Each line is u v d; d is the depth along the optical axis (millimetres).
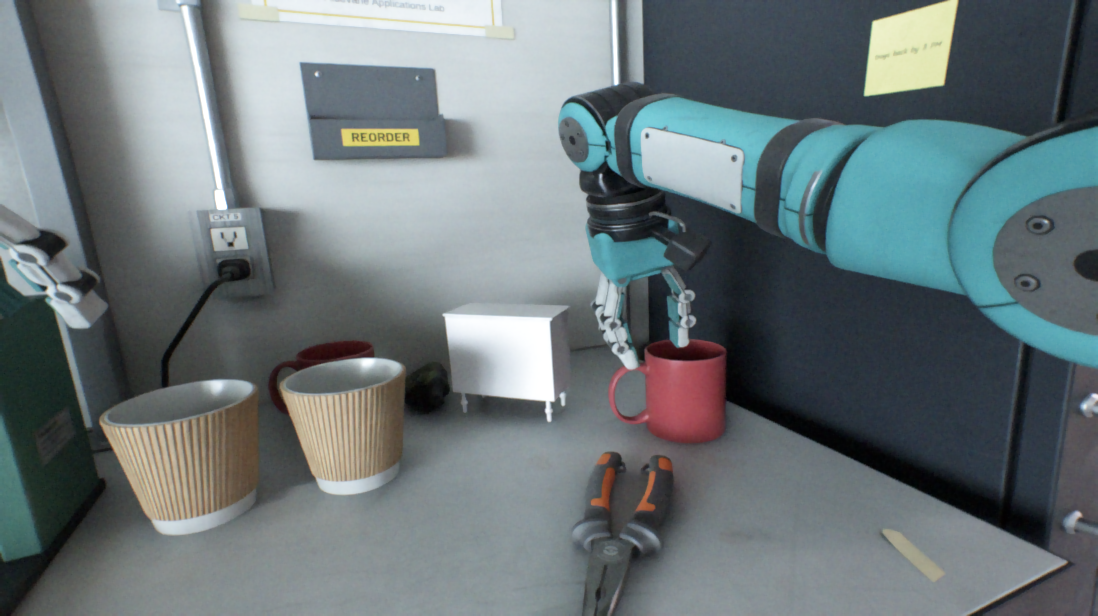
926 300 477
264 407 683
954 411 469
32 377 408
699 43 692
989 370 439
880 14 479
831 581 347
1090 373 403
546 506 443
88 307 312
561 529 412
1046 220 169
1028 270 180
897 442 521
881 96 488
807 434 621
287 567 381
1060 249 170
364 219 722
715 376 532
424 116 727
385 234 737
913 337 492
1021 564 357
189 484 412
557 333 600
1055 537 426
